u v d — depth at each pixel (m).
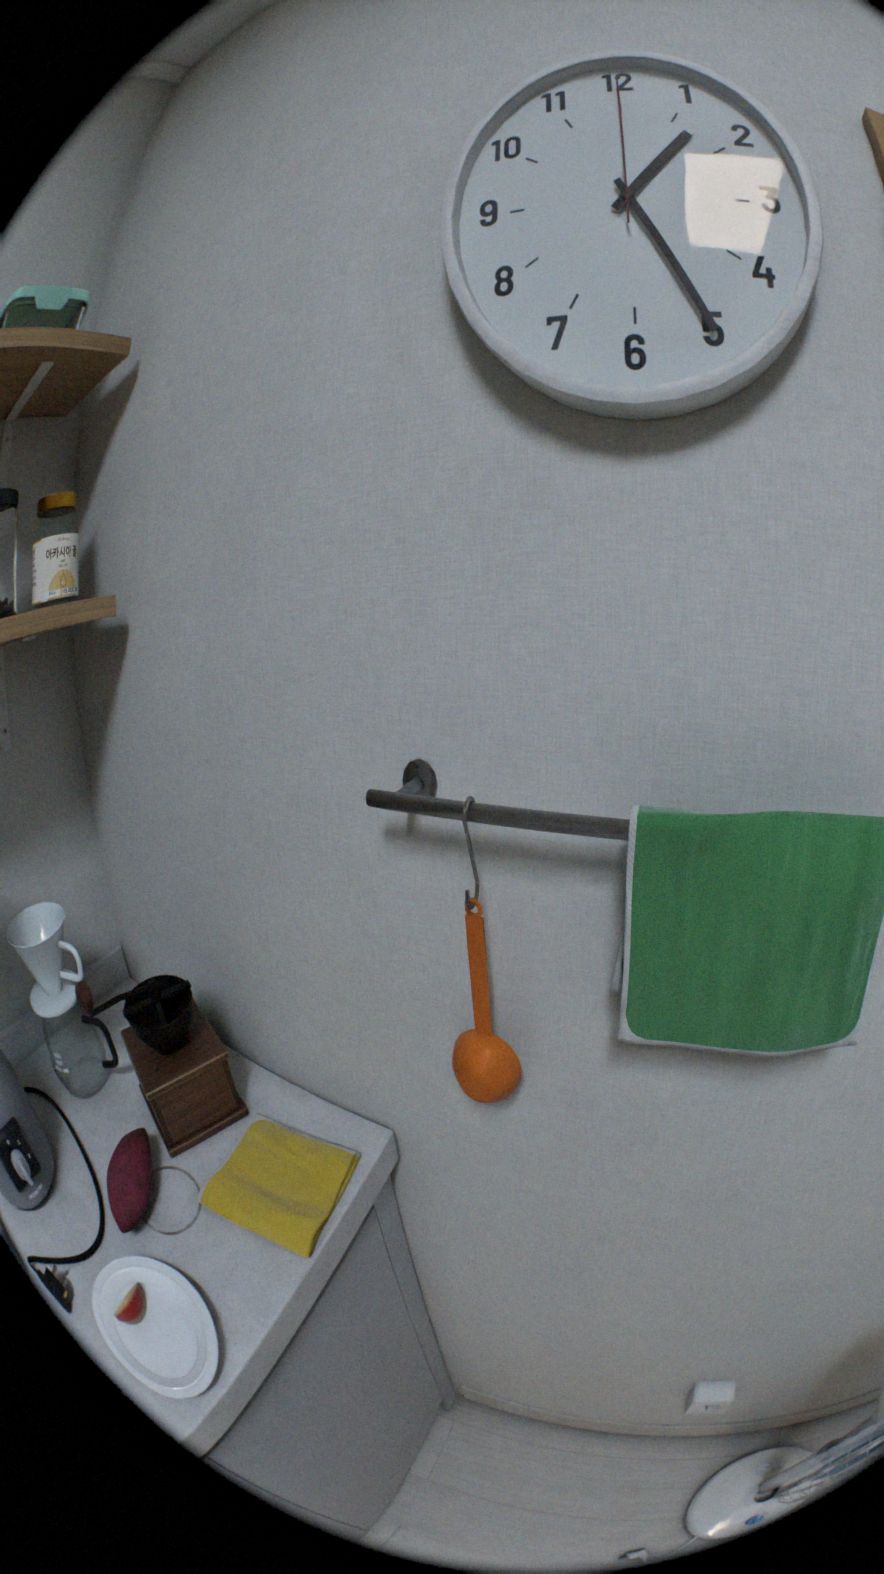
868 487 0.327
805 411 0.331
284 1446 0.246
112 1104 0.468
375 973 0.524
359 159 0.375
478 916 0.421
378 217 0.384
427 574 0.432
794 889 0.334
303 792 0.508
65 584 0.470
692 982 0.367
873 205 0.269
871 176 0.260
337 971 0.541
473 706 0.441
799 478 0.342
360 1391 0.432
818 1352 0.486
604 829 0.375
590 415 0.375
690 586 0.379
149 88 0.321
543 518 0.399
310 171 0.389
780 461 0.344
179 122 0.414
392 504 0.430
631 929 0.369
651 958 0.370
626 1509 0.433
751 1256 0.473
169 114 0.416
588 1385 0.624
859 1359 0.472
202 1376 0.197
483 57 0.321
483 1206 0.559
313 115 0.373
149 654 0.553
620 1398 0.618
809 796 0.379
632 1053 0.459
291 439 0.446
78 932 0.622
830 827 0.329
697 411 0.354
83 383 0.455
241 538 0.481
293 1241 0.386
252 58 0.364
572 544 0.397
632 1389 0.600
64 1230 0.248
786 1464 0.411
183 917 0.620
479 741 0.445
